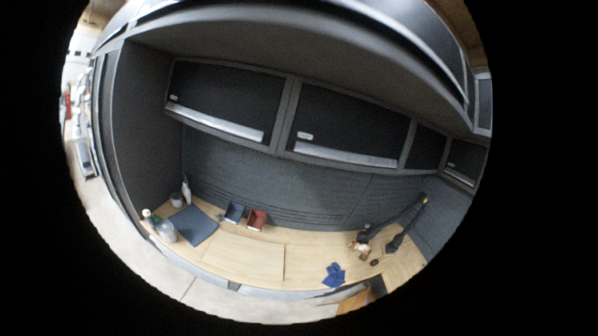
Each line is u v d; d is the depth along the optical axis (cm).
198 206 70.7
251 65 50.6
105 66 26.5
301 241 60.6
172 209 55.5
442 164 37.0
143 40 29.0
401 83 22.2
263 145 51.5
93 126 37.3
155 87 49.1
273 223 73.8
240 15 17.5
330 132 48.7
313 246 55.7
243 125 52.1
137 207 31.3
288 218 72.4
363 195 66.4
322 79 46.6
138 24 21.2
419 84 17.2
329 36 17.3
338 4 15.9
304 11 16.9
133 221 35.4
